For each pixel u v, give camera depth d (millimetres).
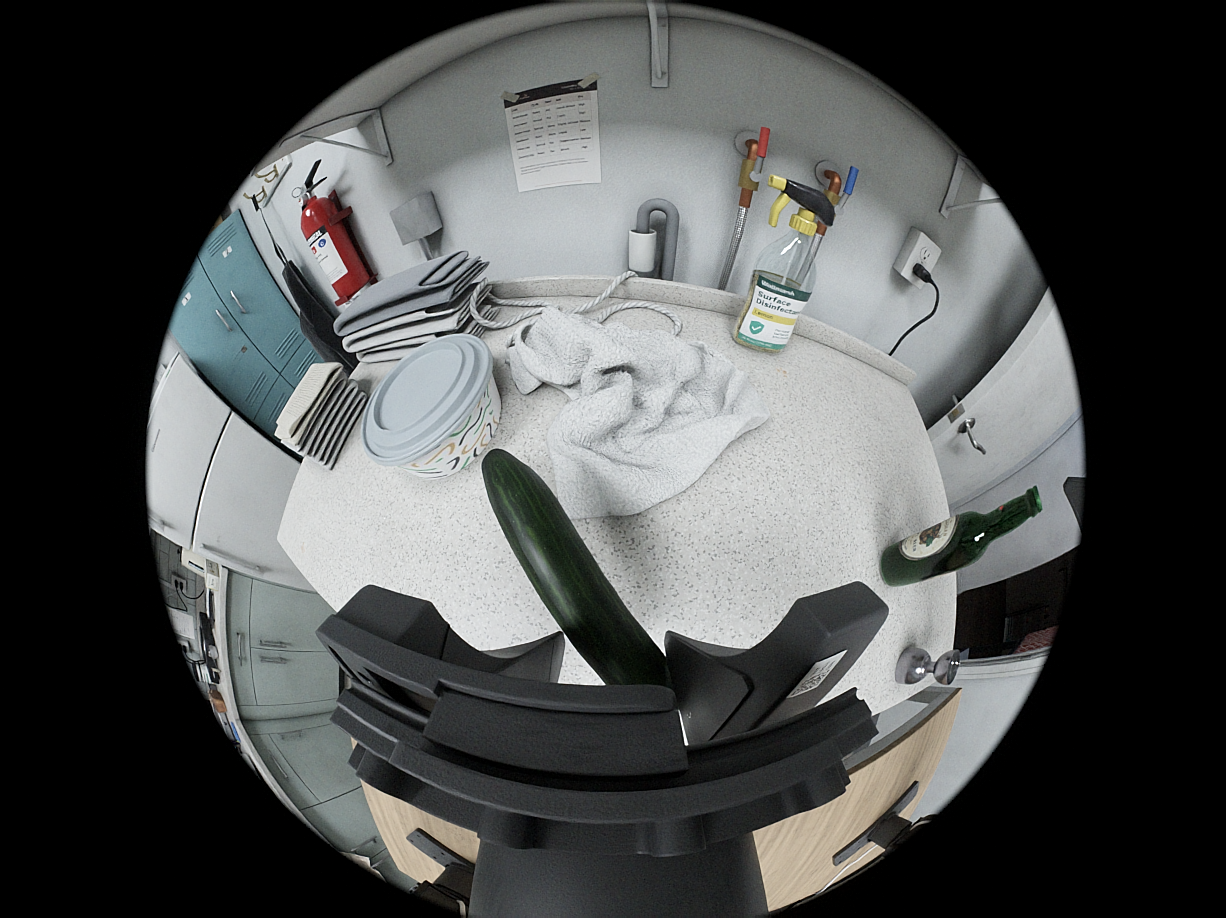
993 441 213
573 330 225
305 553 217
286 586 482
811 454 274
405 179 205
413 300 275
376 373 371
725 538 237
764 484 260
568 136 196
